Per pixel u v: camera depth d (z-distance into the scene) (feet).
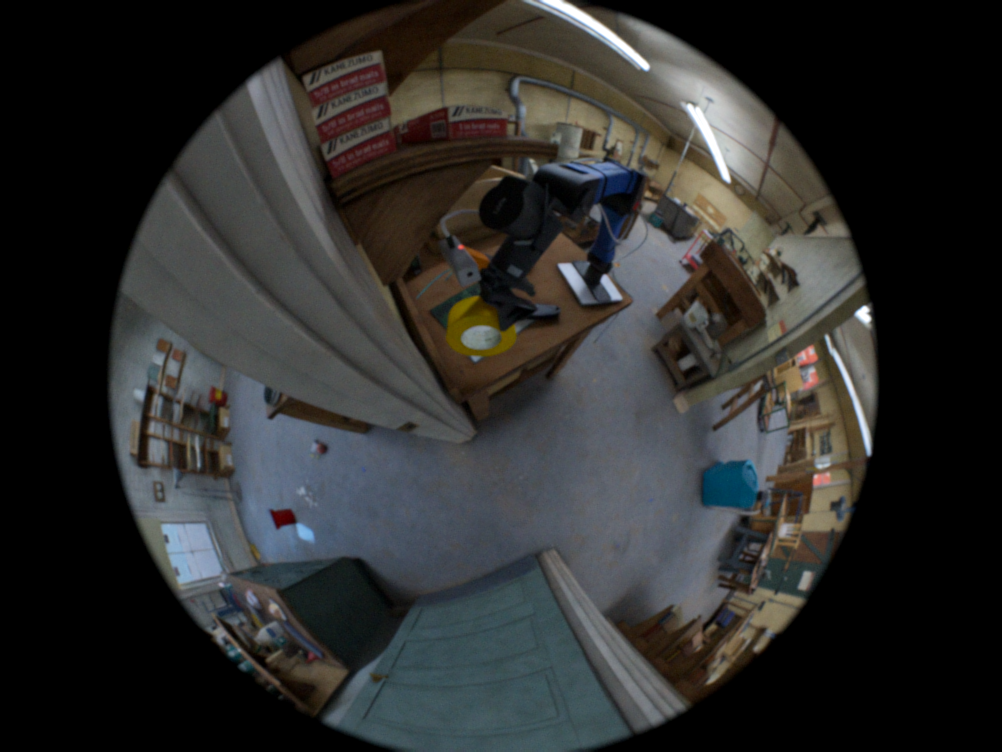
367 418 0.868
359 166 0.242
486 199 0.539
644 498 3.710
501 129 0.284
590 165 0.540
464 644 1.044
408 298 1.661
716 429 4.054
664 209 7.462
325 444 4.089
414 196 0.484
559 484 3.974
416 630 1.411
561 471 4.073
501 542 3.517
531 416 4.486
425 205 0.541
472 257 0.738
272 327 0.219
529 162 6.936
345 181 0.204
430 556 3.321
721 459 3.772
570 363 4.918
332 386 0.482
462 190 0.548
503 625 1.404
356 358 0.512
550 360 4.153
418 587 2.926
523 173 7.114
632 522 3.506
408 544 3.397
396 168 0.246
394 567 3.103
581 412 4.514
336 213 0.312
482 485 3.979
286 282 0.206
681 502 3.502
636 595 2.448
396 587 2.845
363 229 0.487
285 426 4.134
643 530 3.373
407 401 0.942
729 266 2.089
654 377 4.830
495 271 0.822
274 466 3.618
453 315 1.179
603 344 5.127
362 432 4.194
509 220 0.531
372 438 4.234
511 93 2.472
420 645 0.976
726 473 2.718
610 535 3.441
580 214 0.622
